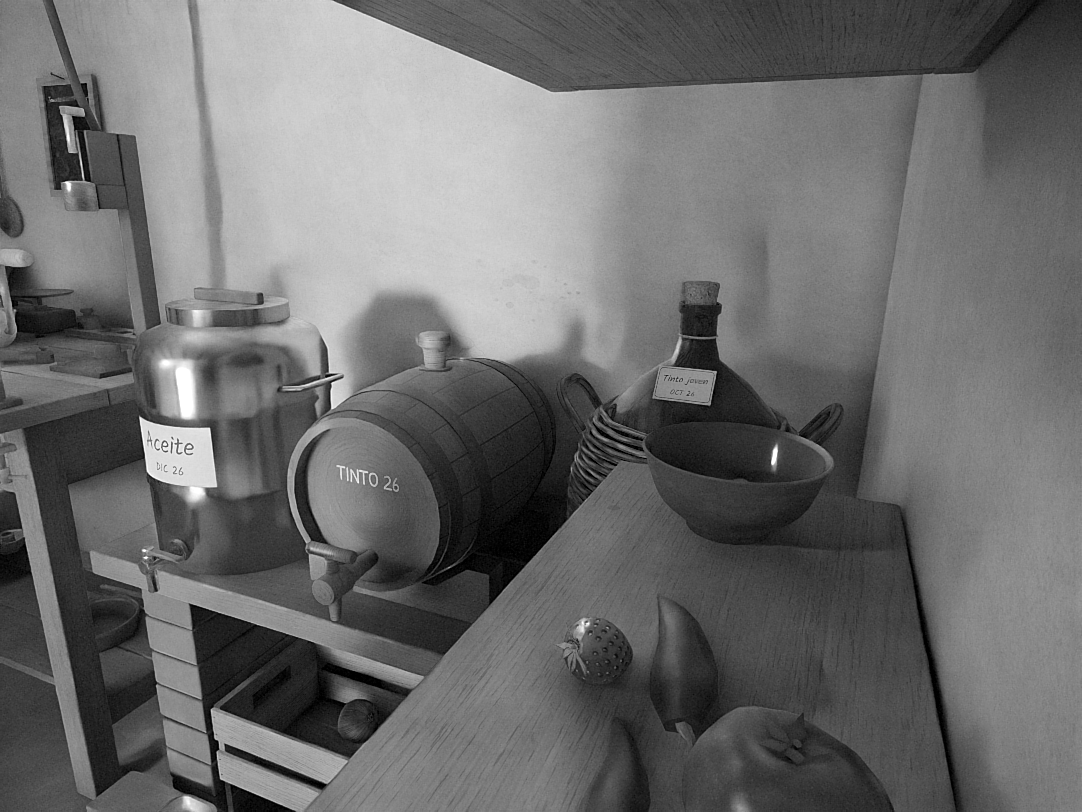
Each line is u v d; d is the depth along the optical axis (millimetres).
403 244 1422
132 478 1957
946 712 344
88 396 1252
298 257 1535
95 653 1382
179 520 1089
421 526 926
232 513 1080
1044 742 214
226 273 1629
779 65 500
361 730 1324
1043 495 245
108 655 1572
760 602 438
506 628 406
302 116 1440
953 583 367
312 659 1446
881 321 1112
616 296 1273
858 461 1179
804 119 1083
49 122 1715
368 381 1545
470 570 973
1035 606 238
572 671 345
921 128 903
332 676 1453
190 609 1163
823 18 377
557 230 1286
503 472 1001
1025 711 234
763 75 538
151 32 1539
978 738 284
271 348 1059
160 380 1026
